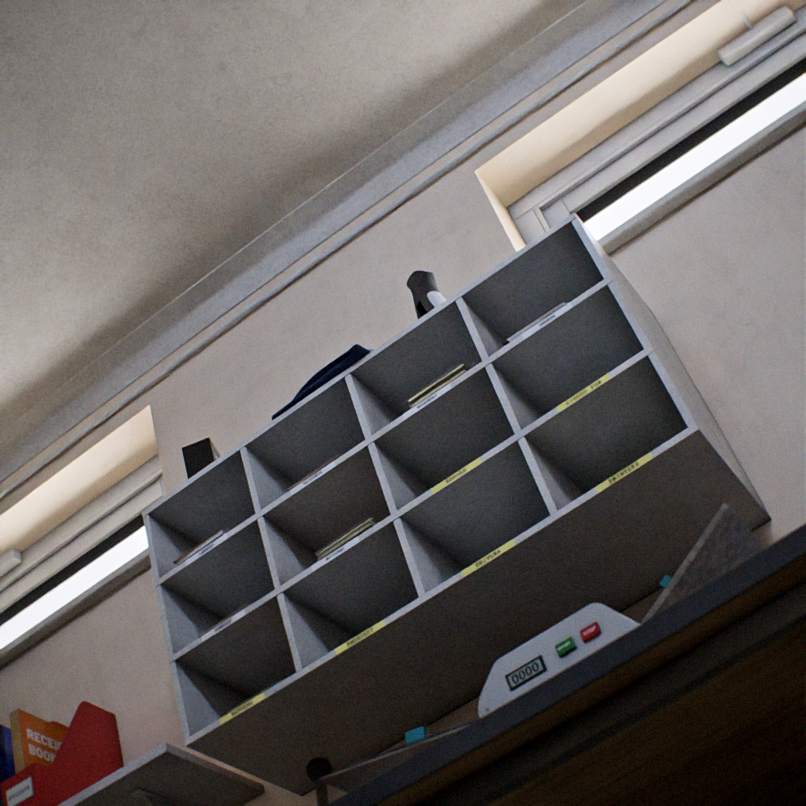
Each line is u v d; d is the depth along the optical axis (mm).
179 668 2084
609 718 1218
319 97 2693
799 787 1554
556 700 1209
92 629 2699
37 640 2773
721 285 2227
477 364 2246
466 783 1269
